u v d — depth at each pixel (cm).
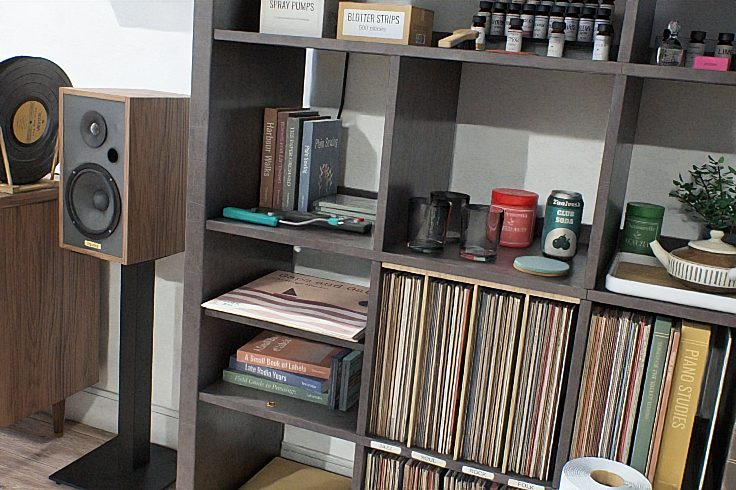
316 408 157.8
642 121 157.6
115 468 201.5
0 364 183.2
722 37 135.3
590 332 130.2
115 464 203.4
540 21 150.2
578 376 130.4
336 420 153.4
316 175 167.8
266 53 163.3
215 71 147.4
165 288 209.7
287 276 176.9
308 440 201.0
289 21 150.3
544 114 164.6
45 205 188.0
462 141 172.2
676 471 128.1
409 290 141.1
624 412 130.9
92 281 207.7
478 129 170.4
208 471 169.7
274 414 154.6
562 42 145.6
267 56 163.8
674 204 158.1
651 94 156.1
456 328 139.7
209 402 160.1
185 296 157.1
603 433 132.1
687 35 151.9
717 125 152.6
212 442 169.2
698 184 147.4
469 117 170.7
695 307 122.3
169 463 206.2
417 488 148.3
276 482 185.0
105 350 221.5
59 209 182.2
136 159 170.9
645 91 156.4
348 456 197.4
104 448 210.8
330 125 170.1
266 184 168.6
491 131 169.4
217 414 169.2
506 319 136.0
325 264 190.3
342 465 196.9
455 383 140.9
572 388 131.2
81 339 207.5
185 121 182.0
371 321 143.1
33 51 212.5
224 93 151.4
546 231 145.2
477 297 135.9
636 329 127.0
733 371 140.8
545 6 149.6
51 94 186.3
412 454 144.5
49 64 183.0
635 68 118.7
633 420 129.9
